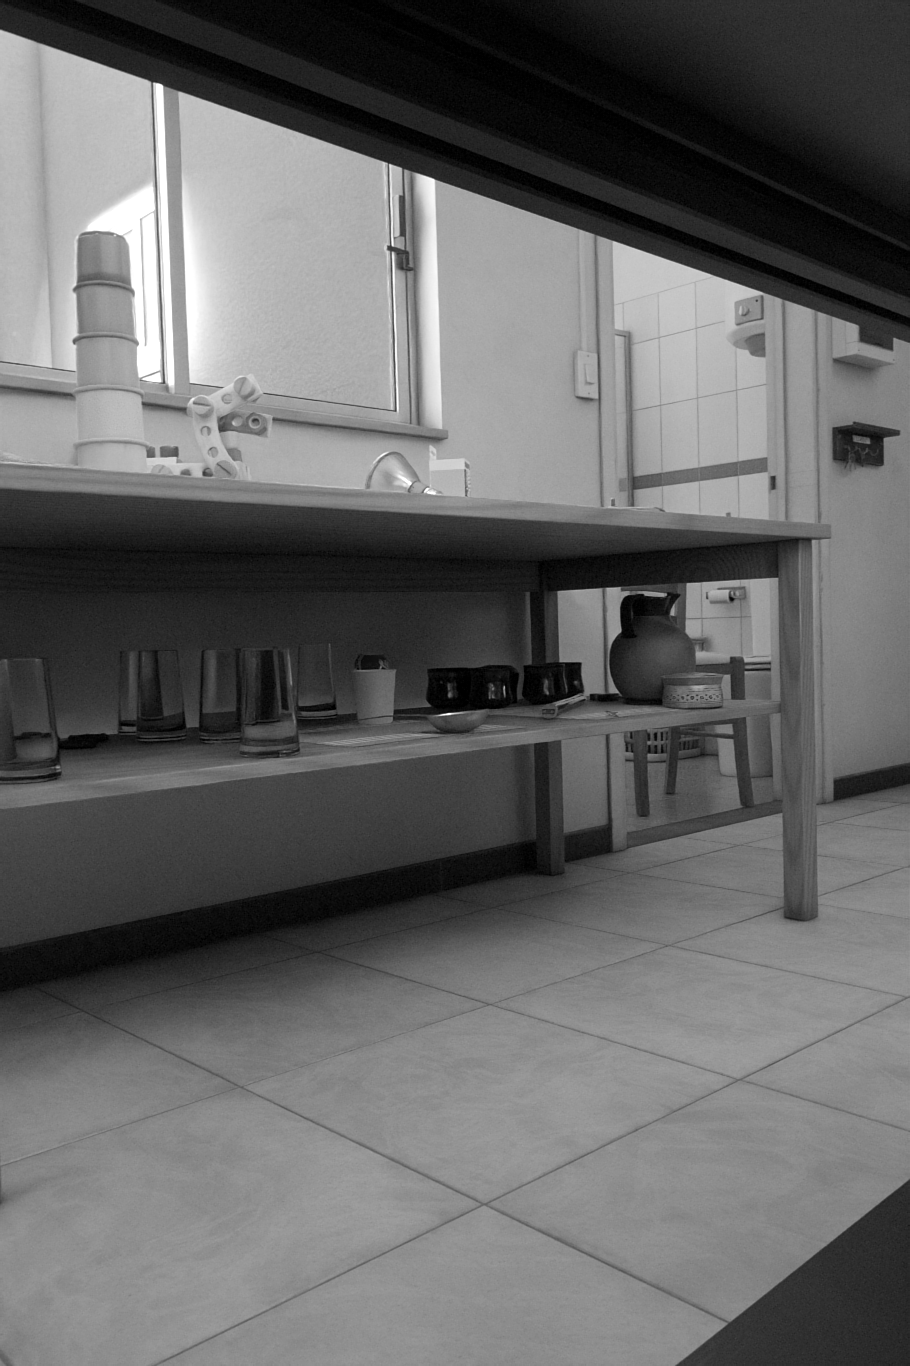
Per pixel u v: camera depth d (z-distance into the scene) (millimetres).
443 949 2148
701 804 3781
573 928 2271
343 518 1585
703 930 2227
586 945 2147
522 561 2696
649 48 427
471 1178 1247
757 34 419
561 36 416
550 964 2032
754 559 2327
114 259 1531
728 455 5053
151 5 307
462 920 2360
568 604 2908
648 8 399
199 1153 1327
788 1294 603
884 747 3997
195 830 2211
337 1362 939
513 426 2769
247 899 2285
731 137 495
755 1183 1217
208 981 1991
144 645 2135
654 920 2314
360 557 2378
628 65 439
